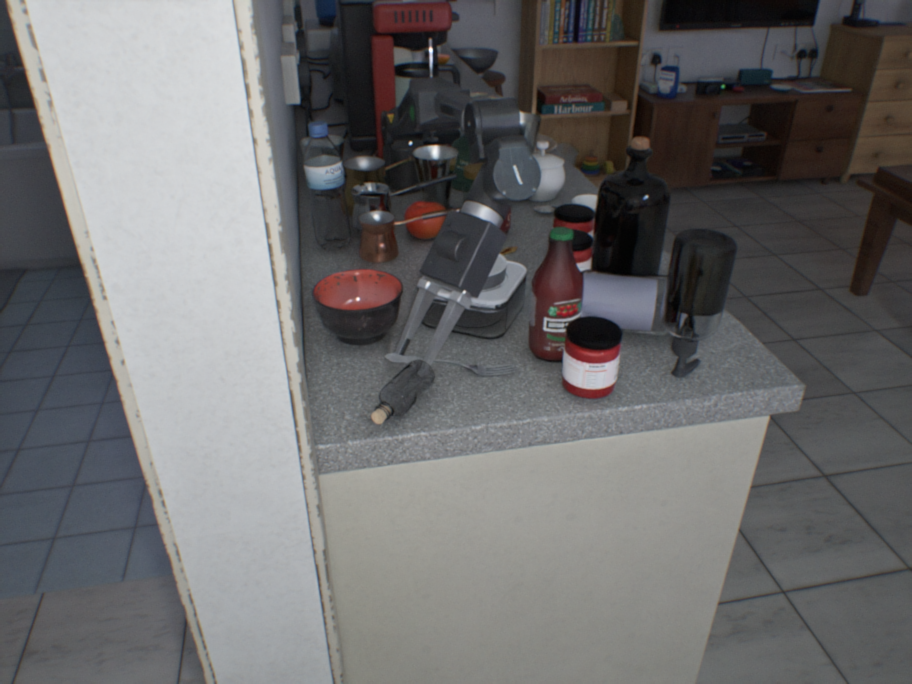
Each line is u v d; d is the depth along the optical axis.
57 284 3.119
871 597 1.717
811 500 1.994
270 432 0.630
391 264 1.187
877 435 2.232
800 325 2.802
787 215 3.757
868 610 1.686
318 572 0.729
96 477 2.083
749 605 1.701
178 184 0.508
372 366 0.932
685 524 0.982
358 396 0.877
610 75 3.968
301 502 0.677
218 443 0.625
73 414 2.336
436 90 1.144
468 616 0.993
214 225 0.528
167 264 0.536
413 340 0.986
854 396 2.405
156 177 0.503
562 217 1.153
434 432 0.819
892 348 2.658
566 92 3.780
